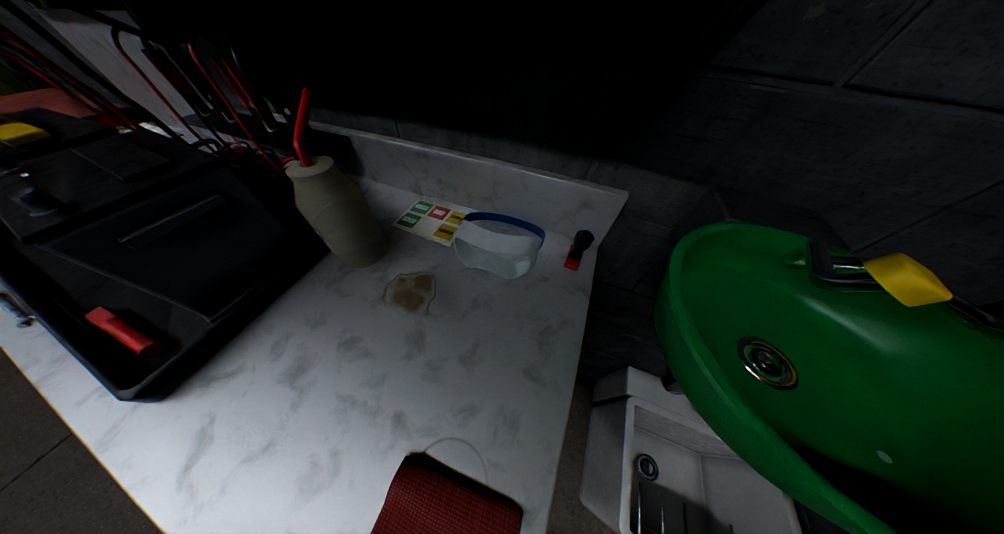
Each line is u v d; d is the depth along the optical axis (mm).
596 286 573
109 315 301
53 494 760
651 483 823
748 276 280
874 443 179
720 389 144
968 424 167
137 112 873
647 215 382
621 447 679
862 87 200
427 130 427
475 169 424
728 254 274
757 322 251
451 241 438
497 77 317
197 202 254
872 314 222
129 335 281
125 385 242
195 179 251
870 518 105
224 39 444
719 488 761
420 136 443
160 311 327
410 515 204
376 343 315
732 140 267
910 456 171
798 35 194
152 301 337
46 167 244
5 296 338
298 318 334
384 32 327
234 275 318
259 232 327
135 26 479
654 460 865
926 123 199
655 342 654
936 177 219
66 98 839
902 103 199
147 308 329
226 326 297
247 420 252
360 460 235
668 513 772
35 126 332
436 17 290
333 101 459
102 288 348
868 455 174
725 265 282
